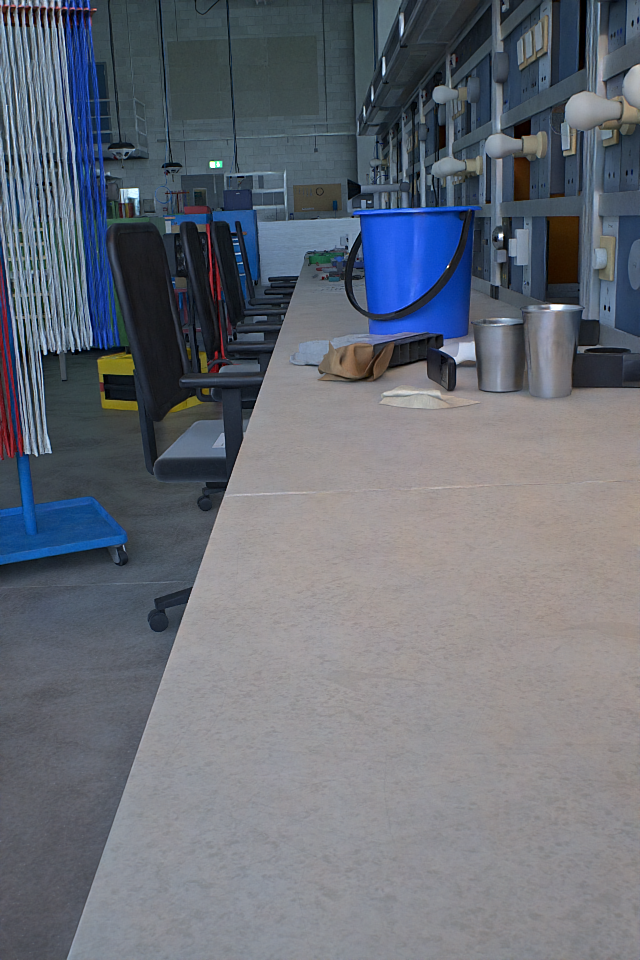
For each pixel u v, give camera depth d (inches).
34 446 115.35
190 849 16.02
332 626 24.61
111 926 14.30
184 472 88.60
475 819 16.52
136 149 897.06
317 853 15.80
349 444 44.27
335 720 19.99
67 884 60.54
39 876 61.38
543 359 52.63
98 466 166.68
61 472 163.57
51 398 235.64
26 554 111.22
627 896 14.50
